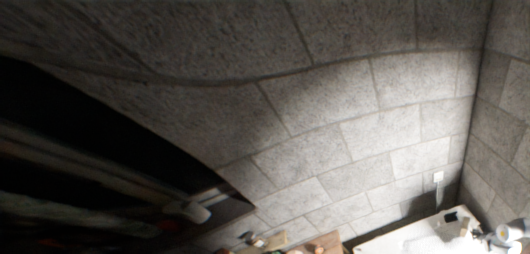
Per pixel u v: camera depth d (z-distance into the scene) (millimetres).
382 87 645
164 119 436
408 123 841
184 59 386
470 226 1287
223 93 437
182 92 415
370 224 1390
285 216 944
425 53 589
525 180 832
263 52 413
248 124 520
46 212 576
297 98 537
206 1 355
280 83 477
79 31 359
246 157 602
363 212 1243
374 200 1196
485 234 977
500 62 614
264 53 414
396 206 1357
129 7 350
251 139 562
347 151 824
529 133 685
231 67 411
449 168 1262
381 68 580
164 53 378
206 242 777
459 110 891
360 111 692
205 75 407
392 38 507
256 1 367
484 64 686
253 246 955
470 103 877
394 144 911
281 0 375
